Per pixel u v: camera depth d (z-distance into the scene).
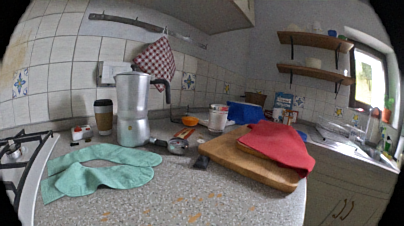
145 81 0.262
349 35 0.360
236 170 0.222
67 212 0.061
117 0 0.259
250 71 1.152
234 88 1.034
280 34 0.708
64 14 0.124
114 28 0.311
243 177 0.209
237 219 0.120
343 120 0.554
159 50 0.418
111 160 0.199
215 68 0.784
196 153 0.289
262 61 1.041
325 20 0.460
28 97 0.115
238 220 0.118
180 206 0.137
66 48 0.198
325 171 0.366
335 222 0.227
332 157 0.325
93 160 0.184
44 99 0.179
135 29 0.373
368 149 0.281
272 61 0.972
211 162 0.256
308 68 0.610
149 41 0.437
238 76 1.043
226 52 0.847
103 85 0.351
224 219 0.120
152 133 0.378
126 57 0.385
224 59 0.849
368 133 0.334
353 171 0.236
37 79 0.136
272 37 0.913
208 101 0.813
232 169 0.228
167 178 0.190
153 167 0.213
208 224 0.113
